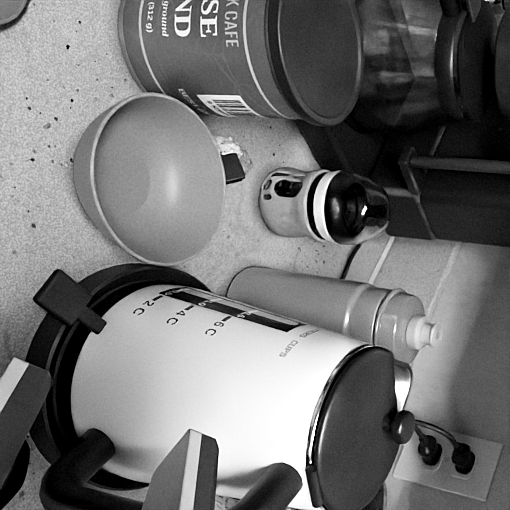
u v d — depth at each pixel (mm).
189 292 440
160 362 388
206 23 392
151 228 456
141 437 392
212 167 464
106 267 445
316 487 360
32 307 400
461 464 635
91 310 396
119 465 418
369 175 683
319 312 524
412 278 804
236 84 408
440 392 728
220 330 398
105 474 457
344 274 744
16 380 126
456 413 708
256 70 394
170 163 460
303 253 666
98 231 434
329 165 647
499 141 652
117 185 432
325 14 411
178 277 484
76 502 342
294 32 386
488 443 675
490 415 697
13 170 374
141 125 431
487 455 667
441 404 719
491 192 621
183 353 388
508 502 639
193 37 399
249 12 380
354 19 442
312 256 682
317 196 549
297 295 536
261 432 365
